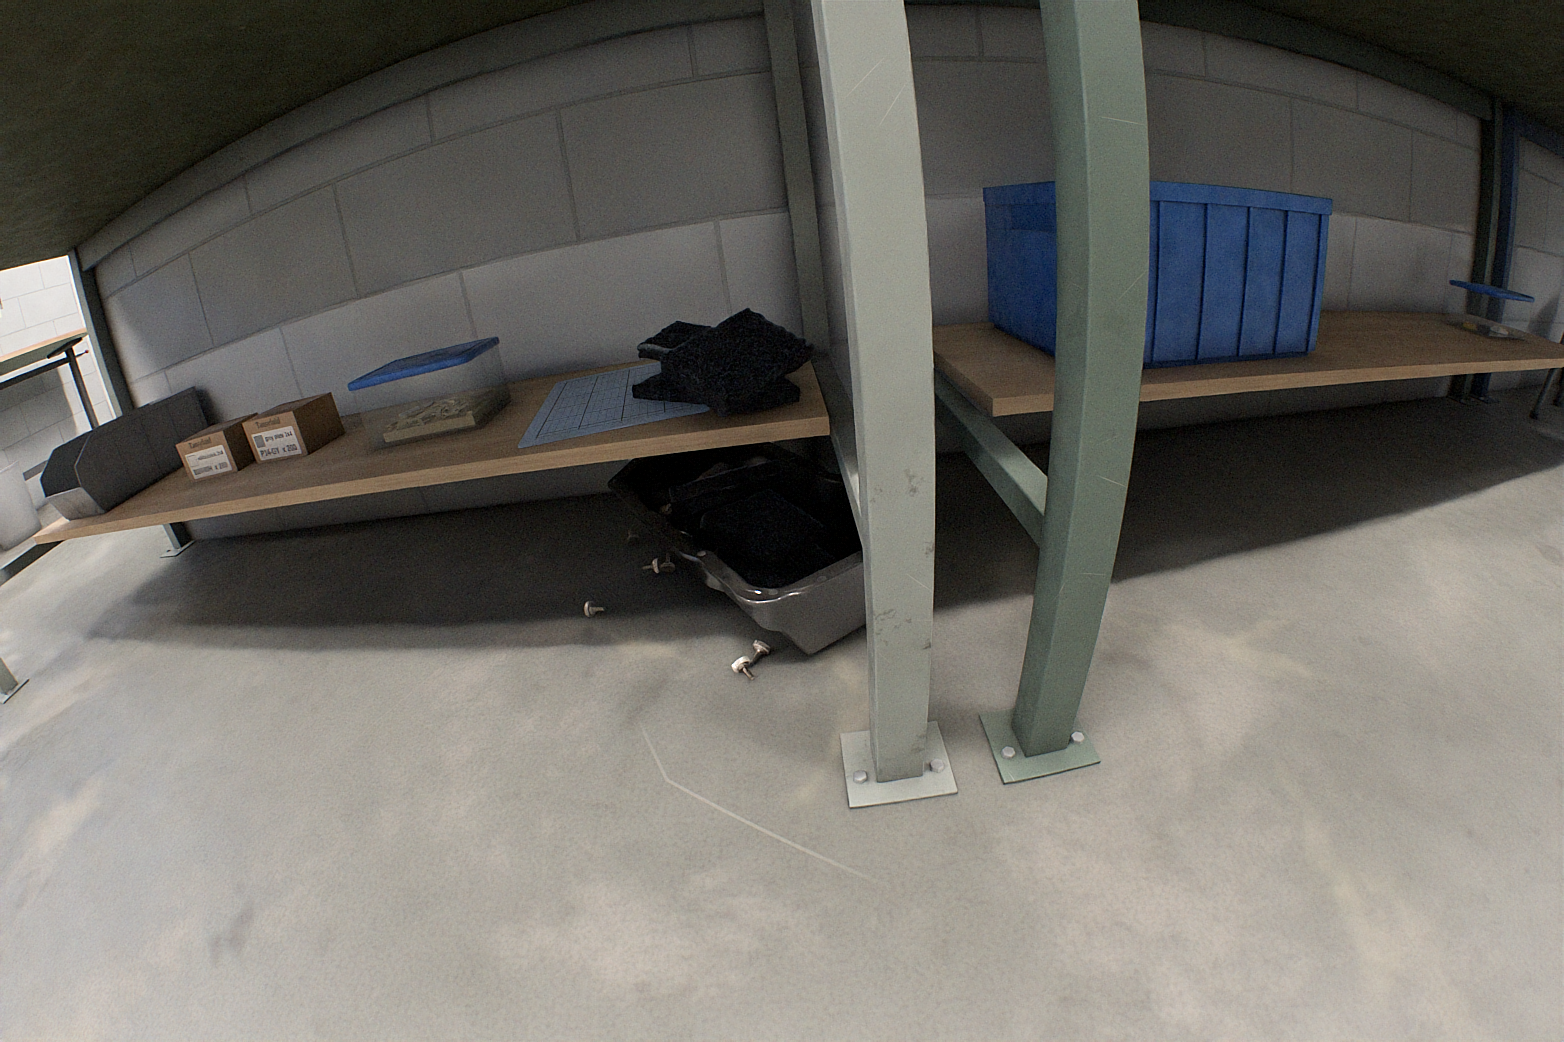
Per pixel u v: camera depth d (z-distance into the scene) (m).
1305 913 0.240
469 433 0.688
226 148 0.702
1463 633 0.383
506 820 0.432
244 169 0.725
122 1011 0.181
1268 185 0.792
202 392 0.935
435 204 0.819
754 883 0.372
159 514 0.610
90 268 0.766
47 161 0.377
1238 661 0.471
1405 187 0.753
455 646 0.669
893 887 0.355
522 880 0.378
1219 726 0.411
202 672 0.621
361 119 0.744
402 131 0.761
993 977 0.279
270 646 0.682
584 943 0.330
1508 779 0.229
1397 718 0.341
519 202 0.827
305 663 0.644
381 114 0.744
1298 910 0.245
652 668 0.608
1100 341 0.286
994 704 0.500
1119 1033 0.222
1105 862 0.334
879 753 0.421
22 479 1.415
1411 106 0.671
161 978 0.224
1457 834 0.223
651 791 0.459
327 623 0.732
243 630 0.723
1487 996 0.113
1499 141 0.621
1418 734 0.316
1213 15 0.642
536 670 0.619
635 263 0.878
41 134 0.317
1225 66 0.705
